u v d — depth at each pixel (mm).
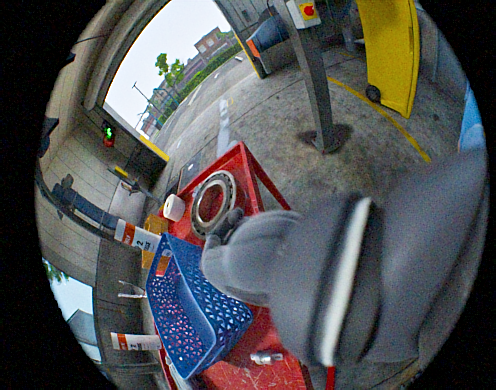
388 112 885
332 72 1587
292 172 1191
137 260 2216
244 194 333
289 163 1249
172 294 288
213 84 5992
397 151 738
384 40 403
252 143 1658
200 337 211
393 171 719
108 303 923
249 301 70
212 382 133
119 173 1676
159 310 204
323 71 597
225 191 314
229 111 2574
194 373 92
